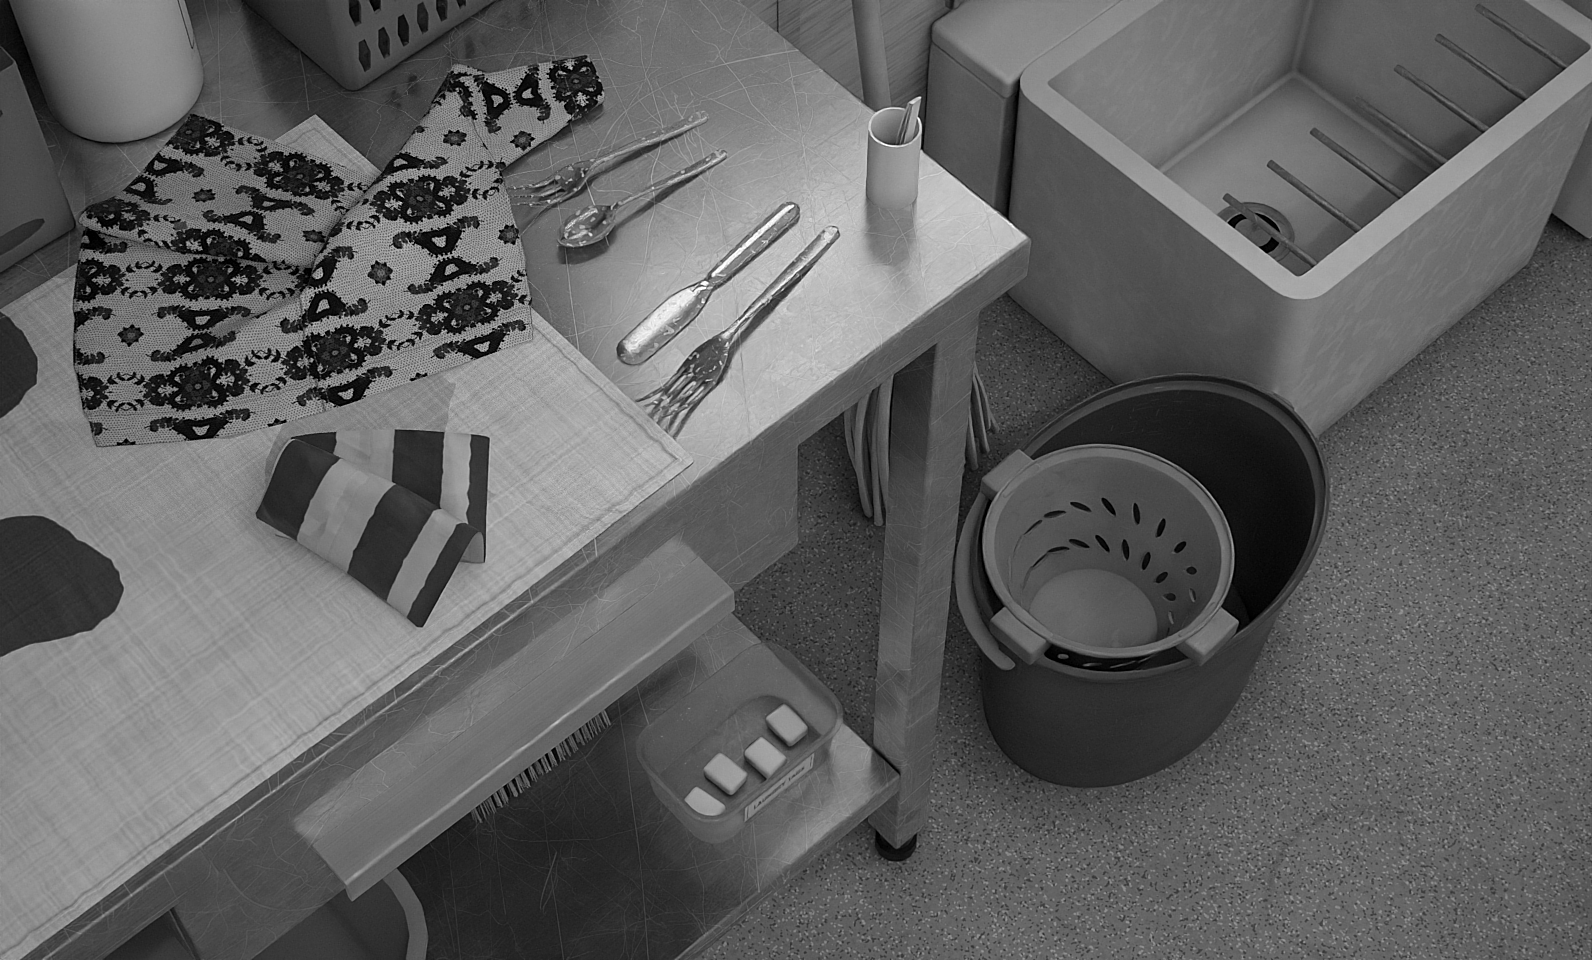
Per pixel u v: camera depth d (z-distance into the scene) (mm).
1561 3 2475
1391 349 2540
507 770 1463
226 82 1635
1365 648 2424
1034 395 2599
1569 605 2450
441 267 1541
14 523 1438
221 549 1427
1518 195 2496
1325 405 2506
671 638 1505
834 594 2461
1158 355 2498
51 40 1527
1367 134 2764
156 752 1353
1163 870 2291
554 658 1489
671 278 1540
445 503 1433
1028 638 2100
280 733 1359
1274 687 2399
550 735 1474
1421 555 2484
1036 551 2252
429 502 1384
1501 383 2605
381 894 1930
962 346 1638
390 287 1530
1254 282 2288
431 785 1448
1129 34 2478
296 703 1370
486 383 1493
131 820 1330
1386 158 2744
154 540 1431
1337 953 2244
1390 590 2461
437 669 1383
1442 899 2273
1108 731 2222
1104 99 2532
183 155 1596
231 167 1589
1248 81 2752
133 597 1409
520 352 1506
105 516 1440
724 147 1601
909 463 1750
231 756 1351
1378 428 2573
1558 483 2533
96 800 1337
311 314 1503
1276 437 2283
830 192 1579
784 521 1592
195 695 1373
